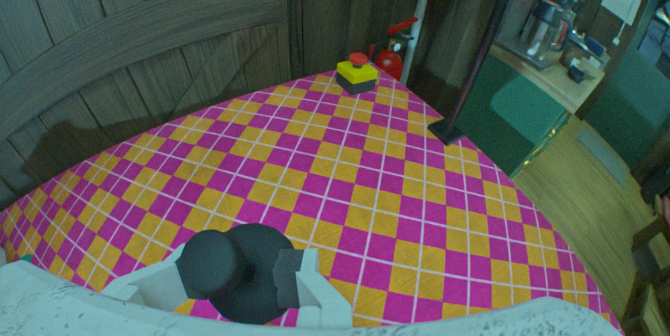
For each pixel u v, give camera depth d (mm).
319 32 667
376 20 722
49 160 414
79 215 323
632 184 1550
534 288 280
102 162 402
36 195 335
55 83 317
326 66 775
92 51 337
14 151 321
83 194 351
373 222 351
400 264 312
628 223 1249
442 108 1008
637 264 994
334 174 403
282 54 619
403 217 357
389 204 371
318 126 474
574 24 1662
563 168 1620
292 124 475
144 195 361
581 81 738
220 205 358
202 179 387
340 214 358
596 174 1603
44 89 304
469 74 363
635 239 1097
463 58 810
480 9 648
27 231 281
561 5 832
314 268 79
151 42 405
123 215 334
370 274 304
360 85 529
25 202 320
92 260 279
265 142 443
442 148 451
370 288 292
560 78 695
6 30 167
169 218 339
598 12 1374
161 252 304
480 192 389
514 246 325
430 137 469
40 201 328
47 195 339
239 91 634
